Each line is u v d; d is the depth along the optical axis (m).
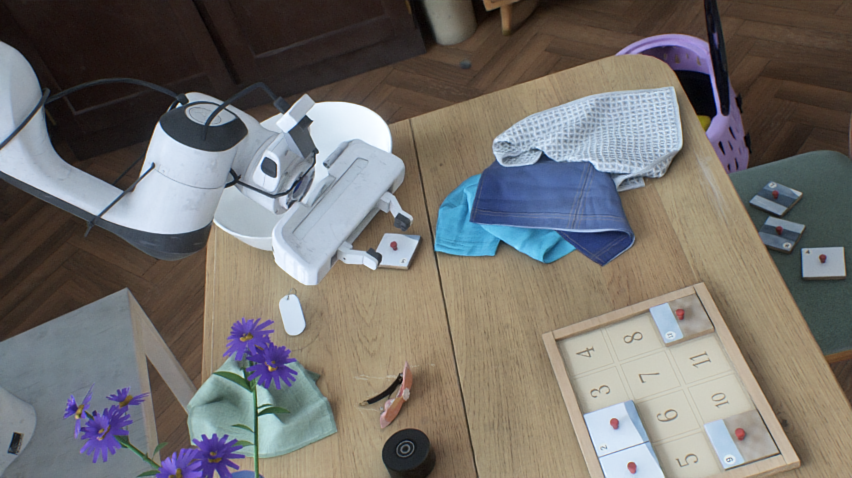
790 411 1.233
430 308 1.491
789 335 1.304
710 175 1.524
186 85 3.231
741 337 1.320
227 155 1.264
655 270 1.429
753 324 1.328
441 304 1.491
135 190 1.289
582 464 1.256
